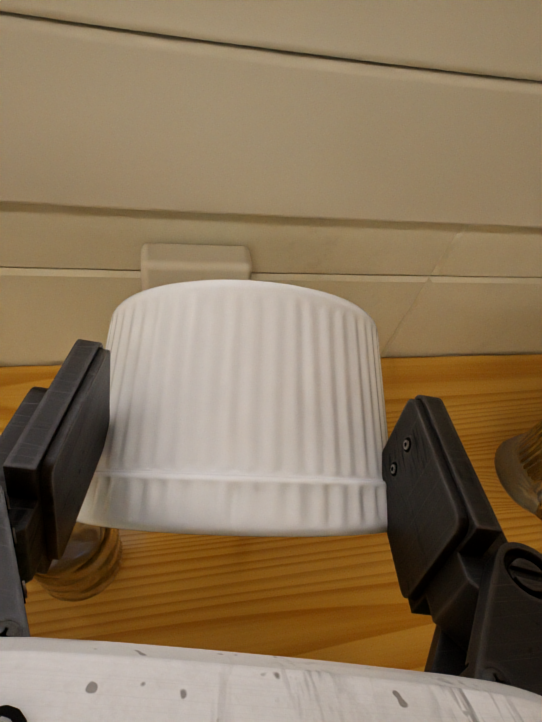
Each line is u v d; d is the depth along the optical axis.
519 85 0.193
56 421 0.087
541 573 0.086
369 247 0.269
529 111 0.201
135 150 0.189
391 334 0.343
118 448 0.119
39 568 0.096
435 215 0.240
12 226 0.224
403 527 0.112
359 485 0.116
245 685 0.056
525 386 0.368
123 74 0.166
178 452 0.111
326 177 0.212
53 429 0.086
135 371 0.124
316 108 0.186
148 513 0.106
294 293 0.124
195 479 0.106
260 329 0.119
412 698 0.058
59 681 0.053
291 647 0.239
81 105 0.173
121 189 0.202
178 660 0.057
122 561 0.249
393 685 0.059
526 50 0.181
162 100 0.175
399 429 0.122
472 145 0.210
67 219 0.225
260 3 0.155
